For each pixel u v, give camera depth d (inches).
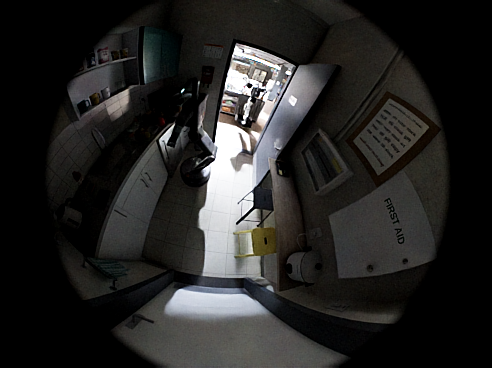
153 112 43.67
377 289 6.08
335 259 18.84
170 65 31.82
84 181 13.22
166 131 43.40
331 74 18.85
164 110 46.02
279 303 19.12
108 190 18.67
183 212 56.92
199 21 17.98
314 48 28.73
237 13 16.57
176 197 60.00
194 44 29.62
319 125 33.75
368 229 11.05
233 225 62.75
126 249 23.16
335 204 24.20
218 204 67.12
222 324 13.66
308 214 33.37
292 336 8.44
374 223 10.29
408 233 4.25
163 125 41.47
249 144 112.47
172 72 36.50
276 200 35.94
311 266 18.78
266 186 73.41
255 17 18.71
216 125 78.08
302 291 23.15
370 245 9.70
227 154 93.99
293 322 12.07
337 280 15.50
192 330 9.25
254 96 101.18
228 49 35.05
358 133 18.51
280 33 25.63
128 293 7.78
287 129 44.93
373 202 11.34
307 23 16.83
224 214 64.82
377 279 7.30
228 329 11.99
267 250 36.52
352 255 12.14
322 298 15.57
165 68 29.89
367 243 10.36
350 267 11.42
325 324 6.69
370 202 11.91
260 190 51.13
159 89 44.32
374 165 14.55
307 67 31.16
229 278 44.92
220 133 108.64
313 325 8.21
